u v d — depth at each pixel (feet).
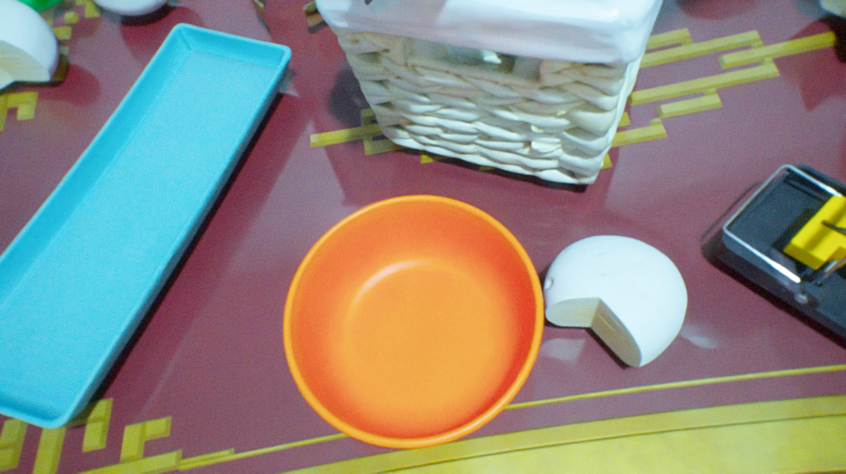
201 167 1.350
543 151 1.156
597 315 1.033
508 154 1.221
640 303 0.967
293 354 0.959
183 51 1.502
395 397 1.047
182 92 1.459
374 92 1.187
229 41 1.462
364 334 1.106
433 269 1.151
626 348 1.013
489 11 0.860
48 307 1.225
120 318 1.196
